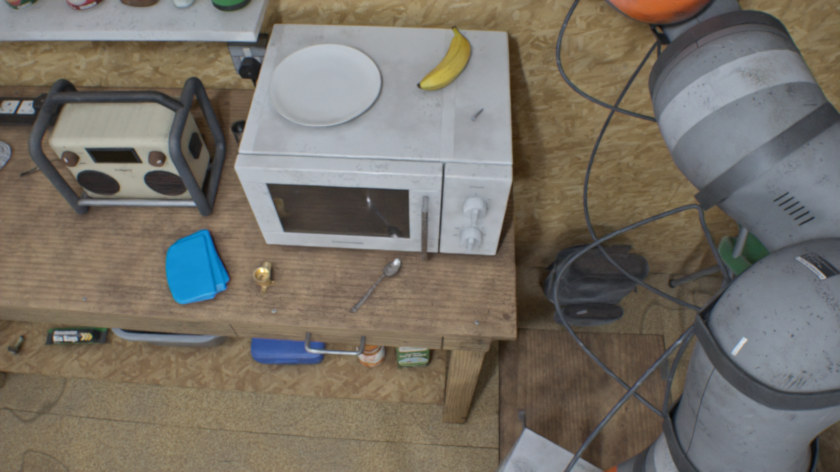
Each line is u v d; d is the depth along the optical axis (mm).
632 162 1607
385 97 1062
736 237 1678
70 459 1821
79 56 1390
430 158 993
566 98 1419
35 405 1908
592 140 1543
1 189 1305
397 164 989
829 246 427
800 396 391
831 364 382
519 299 2089
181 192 1226
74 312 1164
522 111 1469
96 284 1183
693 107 495
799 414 406
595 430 473
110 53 1378
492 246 1160
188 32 1059
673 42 539
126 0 1081
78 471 1803
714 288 2100
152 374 1736
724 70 478
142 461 1820
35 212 1272
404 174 980
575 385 1931
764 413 414
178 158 1087
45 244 1231
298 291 1171
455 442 1846
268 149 1006
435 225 1108
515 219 1890
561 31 588
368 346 1591
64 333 1746
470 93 1065
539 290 2105
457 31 1113
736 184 479
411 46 1128
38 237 1240
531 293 2100
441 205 1104
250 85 1449
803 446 441
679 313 2054
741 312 421
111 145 1103
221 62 1388
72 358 1761
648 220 559
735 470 476
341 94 1059
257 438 1856
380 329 1130
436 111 1044
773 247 516
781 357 394
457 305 1153
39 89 1462
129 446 1843
